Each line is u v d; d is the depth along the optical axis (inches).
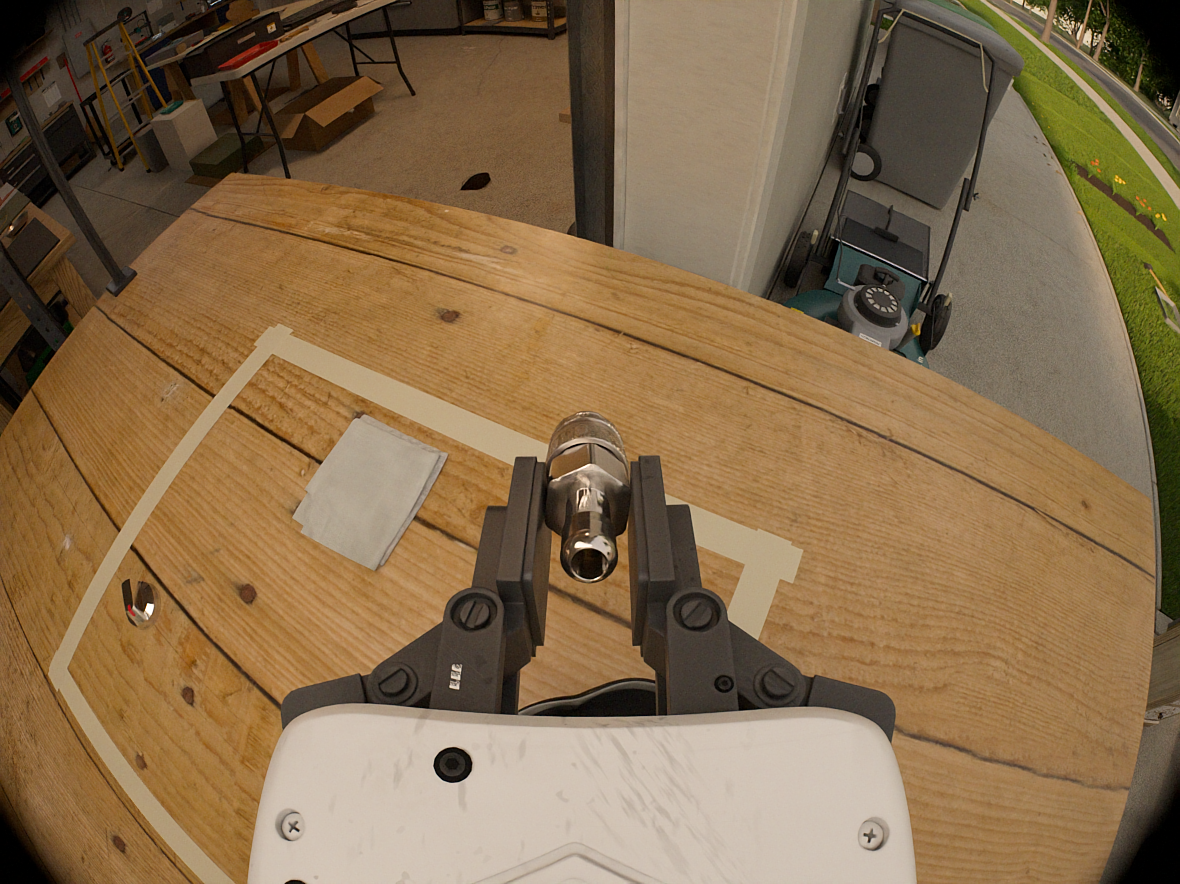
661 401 20.01
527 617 4.44
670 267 23.90
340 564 16.90
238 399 20.77
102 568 16.36
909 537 16.80
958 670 14.11
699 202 25.02
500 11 133.74
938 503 17.41
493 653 3.71
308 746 2.55
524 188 81.54
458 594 4.12
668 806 2.32
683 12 16.99
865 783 2.30
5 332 31.91
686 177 24.18
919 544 16.63
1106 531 15.98
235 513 17.88
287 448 19.36
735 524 17.40
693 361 20.98
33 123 13.98
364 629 15.75
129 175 113.87
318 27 72.94
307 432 19.72
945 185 75.69
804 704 3.58
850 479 18.10
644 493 4.82
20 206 49.65
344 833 2.14
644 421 19.58
